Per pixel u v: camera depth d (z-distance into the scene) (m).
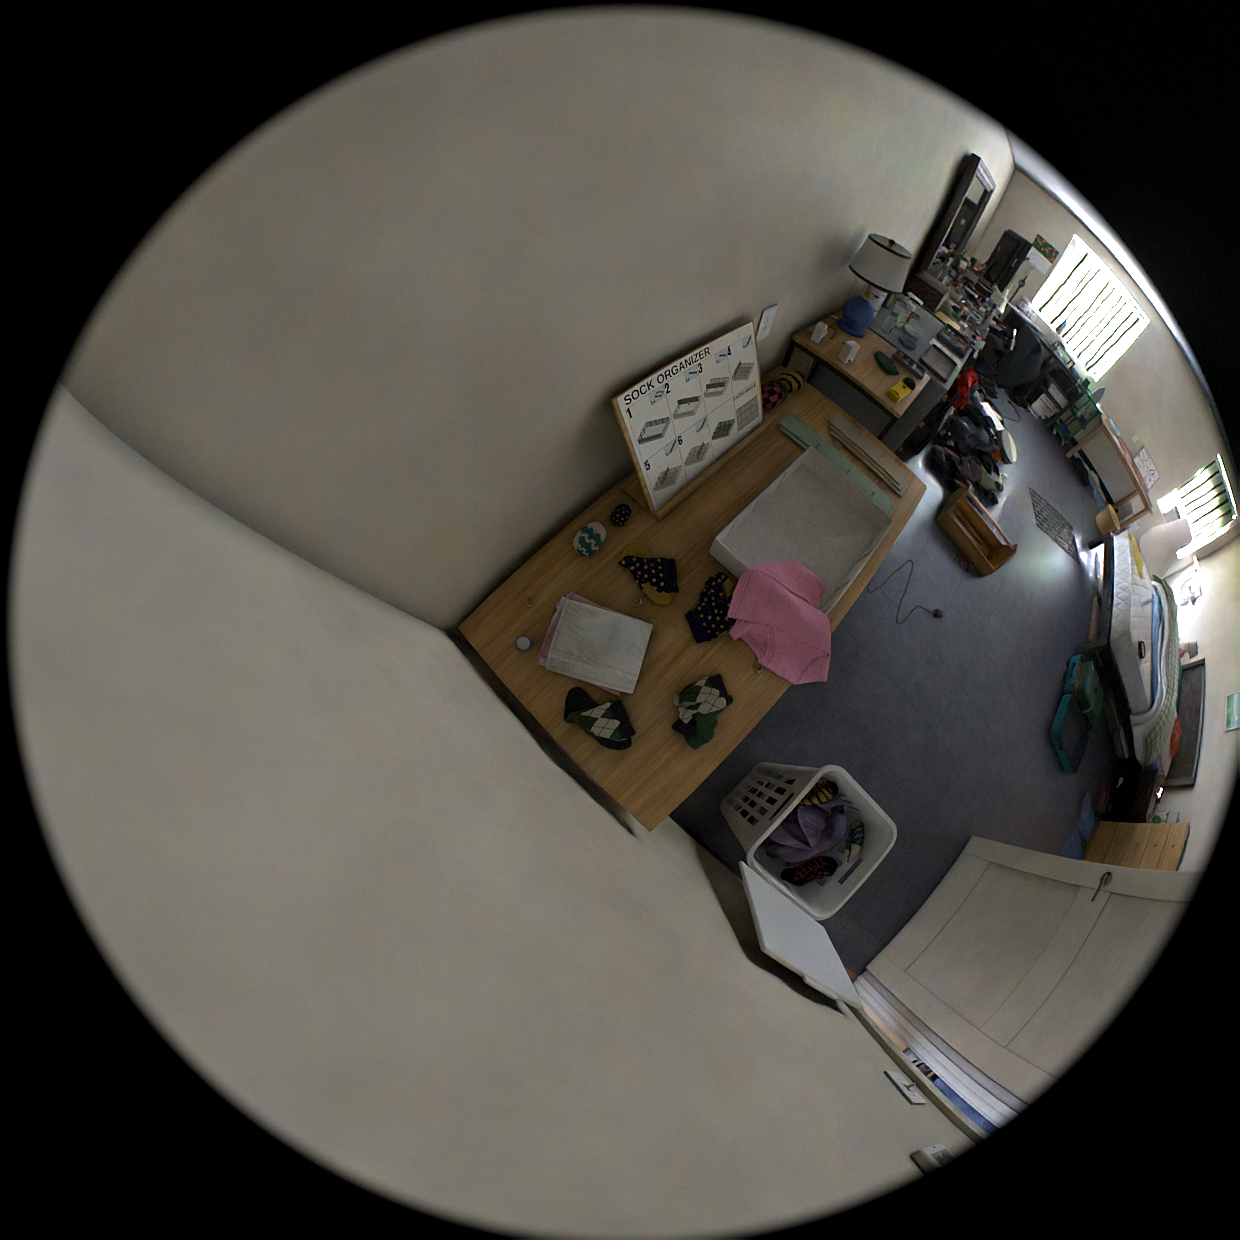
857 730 1.465
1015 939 0.593
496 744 0.546
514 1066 0.098
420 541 0.555
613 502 0.876
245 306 0.116
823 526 0.860
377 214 0.140
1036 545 1.690
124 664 0.068
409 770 0.293
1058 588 1.621
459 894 0.211
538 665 0.794
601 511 0.871
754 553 0.843
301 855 0.125
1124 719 1.121
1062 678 1.475
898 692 1.497
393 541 0.504
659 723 0.767
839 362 0.861
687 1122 0.093
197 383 0.125
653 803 0.731
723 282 0.536
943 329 0.977
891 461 0.896
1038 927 0.530
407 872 0.188
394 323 0.258
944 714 1.467
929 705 1.479
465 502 0.575
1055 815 1.267
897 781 1.406
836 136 0.204
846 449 0.922
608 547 0.851
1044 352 1.624
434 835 0.248
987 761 1.399
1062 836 1.217
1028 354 1.528
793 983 0.486
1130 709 1.071
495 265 0.278
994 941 0.685
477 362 0.381
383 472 0.401
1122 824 0.843
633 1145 0.063
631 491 0.871
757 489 0.885
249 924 0.066
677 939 0.401
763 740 1.465
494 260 0.271
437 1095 0.055
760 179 0.310
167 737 0.083
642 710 0.773
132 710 0.065
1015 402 2.020
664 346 0.610
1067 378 1.417
